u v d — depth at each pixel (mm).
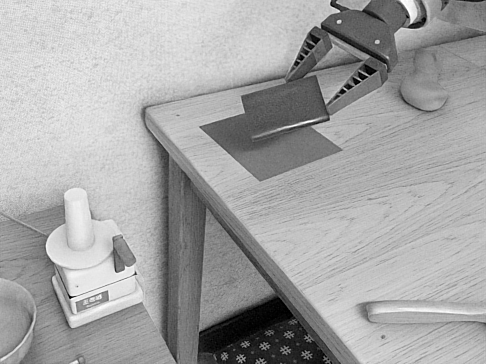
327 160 778
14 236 809
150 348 673
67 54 761
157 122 826
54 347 663
